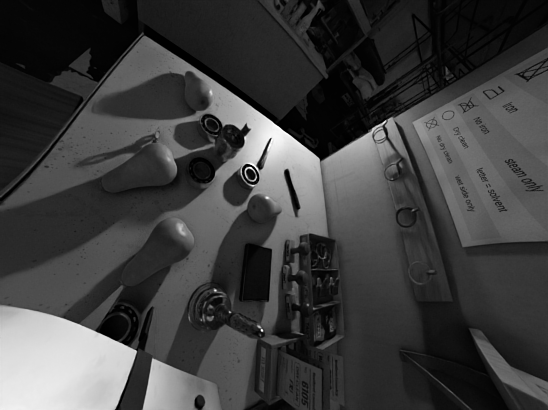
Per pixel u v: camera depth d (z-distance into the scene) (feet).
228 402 0.803
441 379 0.938
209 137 1.191
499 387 0.642
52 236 0.552
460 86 1.220
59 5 2.851
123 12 3.386
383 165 1.642
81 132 0.694
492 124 1.017
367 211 1.736
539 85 0.921
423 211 1.261
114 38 3.354
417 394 1.004
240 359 0.933
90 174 0.687
